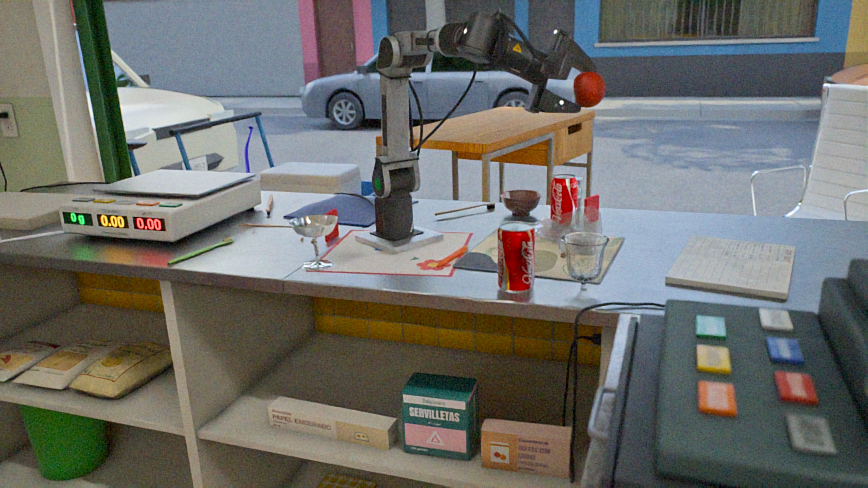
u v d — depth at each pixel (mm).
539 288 1246
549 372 1809
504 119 3012
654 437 623
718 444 561
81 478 2064
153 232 1567
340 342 2027
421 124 1575
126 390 1759
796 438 556
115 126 2569
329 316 2075
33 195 2008
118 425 2340
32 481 2058
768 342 721
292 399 1620
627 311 1134
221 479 1700
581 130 3101
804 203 3394
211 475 1661
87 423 2047
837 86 3222
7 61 2337
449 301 1231
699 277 1238
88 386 1748
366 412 1553
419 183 1514
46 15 2279
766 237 1487
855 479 516
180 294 1509
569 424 1572
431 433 1453
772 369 677
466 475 1406
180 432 1618
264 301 1828
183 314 1523
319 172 3096
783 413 602
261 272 1381
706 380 661
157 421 1644
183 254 1514
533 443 1379
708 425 588
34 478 2072
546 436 1372
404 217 1509
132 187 1732
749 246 1395
